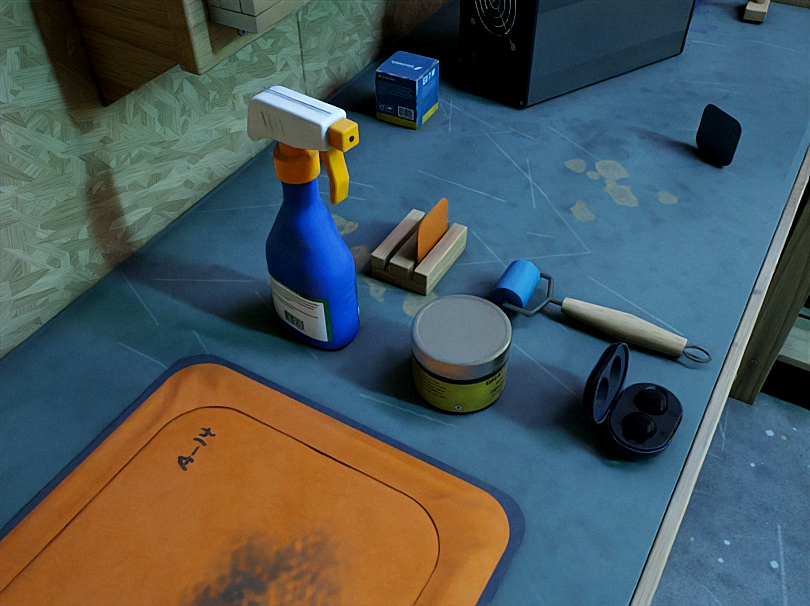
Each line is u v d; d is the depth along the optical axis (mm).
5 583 512
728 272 718
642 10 925
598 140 879
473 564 512
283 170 552
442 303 611
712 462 1570
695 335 663
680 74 981
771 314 1498
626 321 645
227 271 737
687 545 1443
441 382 584
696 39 1046
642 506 548
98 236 716
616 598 501
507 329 589
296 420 598
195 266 744
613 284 710
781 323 1499
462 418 607
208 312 699
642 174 830
